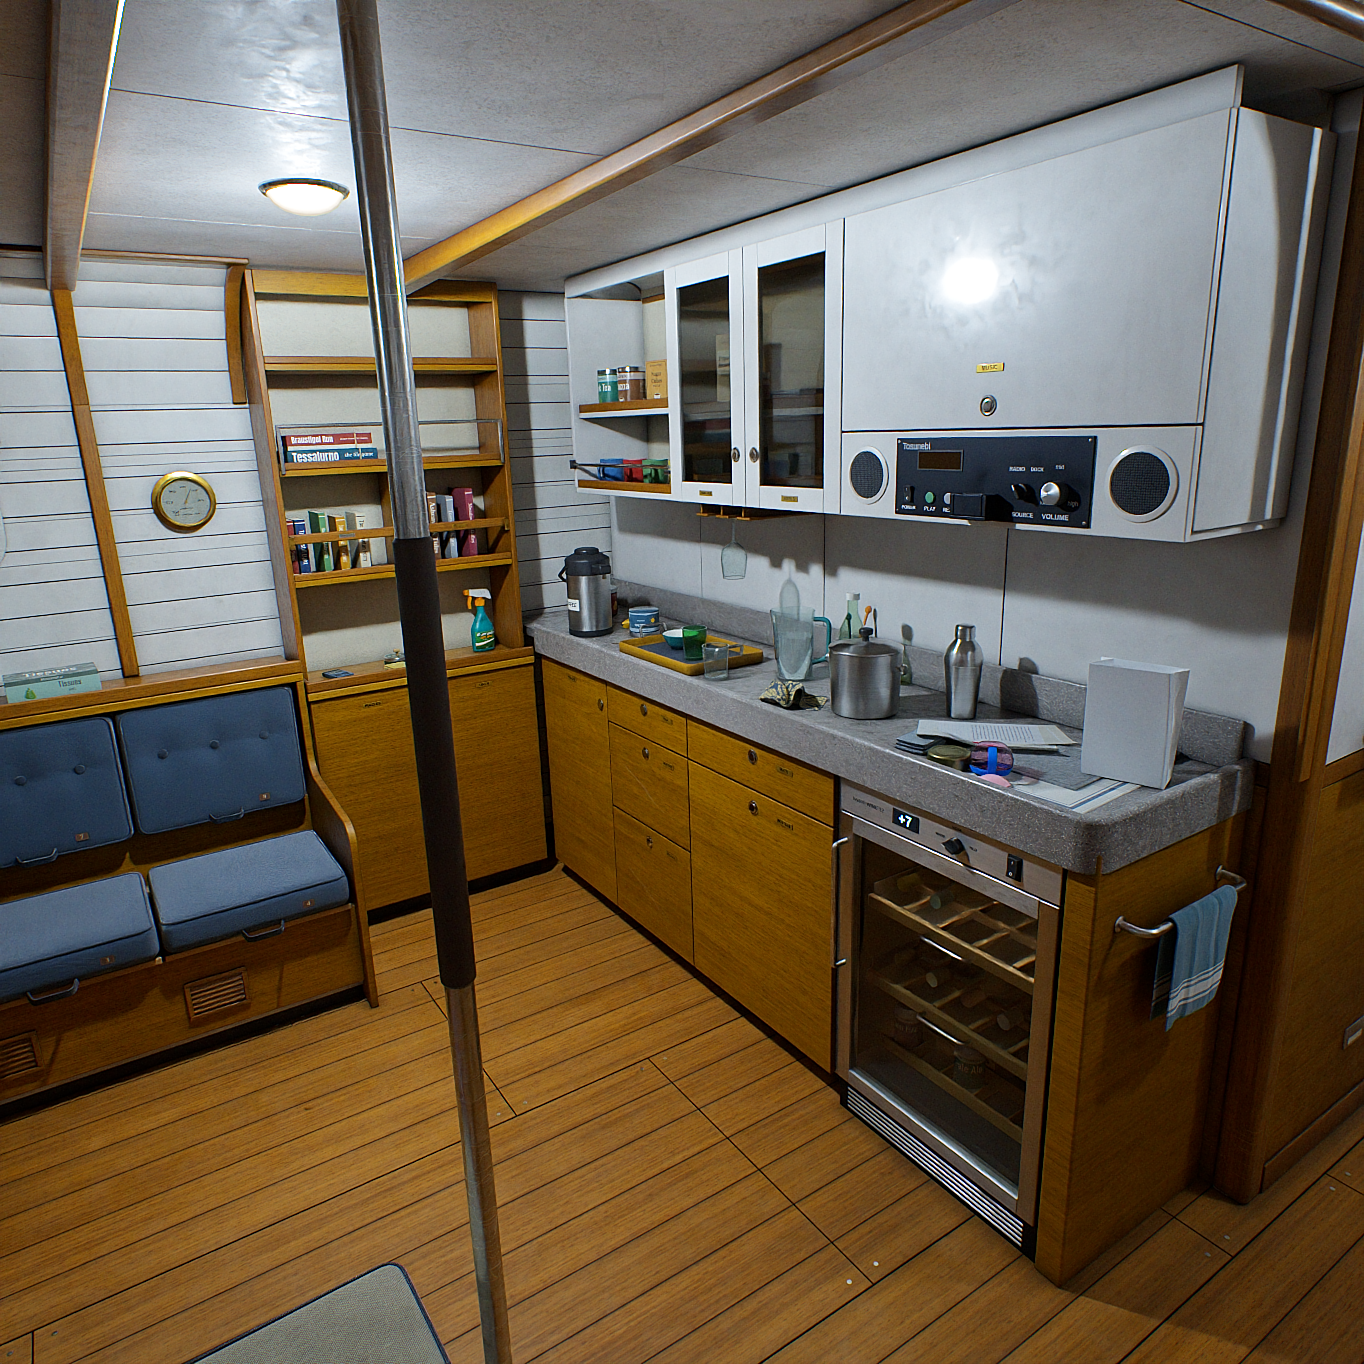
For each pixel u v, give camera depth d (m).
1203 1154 1.996
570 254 2.632
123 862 2.741
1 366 2.535
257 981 2.561
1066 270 1.579
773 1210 1.970
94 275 2.479
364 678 2.948
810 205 2.071
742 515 2.481
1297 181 1.456
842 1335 1.696
